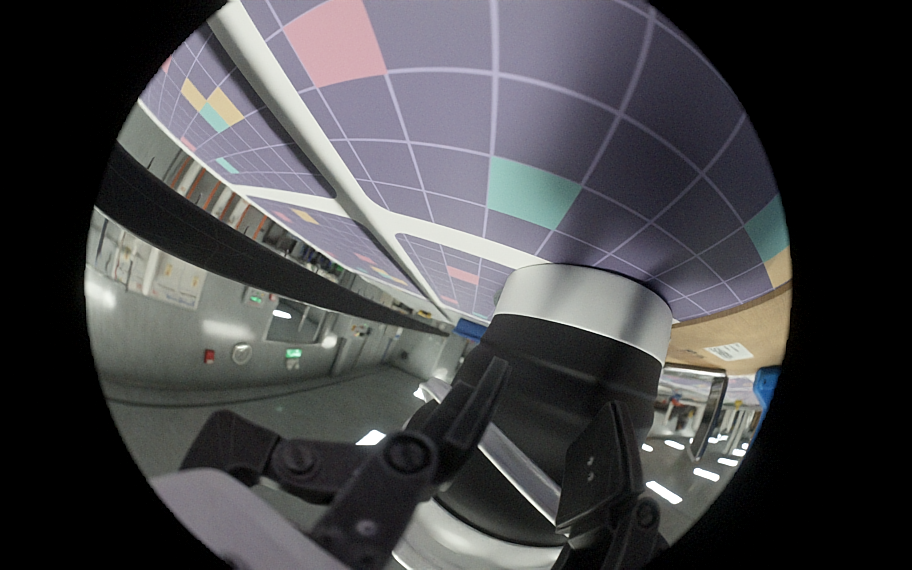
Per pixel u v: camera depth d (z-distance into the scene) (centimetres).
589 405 7.1
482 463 7.7
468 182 8.5
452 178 8.6
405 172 9.3
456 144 6.6
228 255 8.0
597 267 9.8
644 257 6.9
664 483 122.2
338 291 19.2
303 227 30.5
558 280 10.9
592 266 10.0
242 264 9.1
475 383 11.4
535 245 11.0
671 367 16.8
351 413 303.4
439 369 459.4
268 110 6.2
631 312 8.1
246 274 9.5
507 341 11.8
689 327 8.2
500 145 5.9
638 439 6.0
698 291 5.7
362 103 5.7
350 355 484.4
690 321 8.0
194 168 73.5
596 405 7.0
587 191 5.9
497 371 6.0
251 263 9.7
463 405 5.4
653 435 483.1
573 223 7.8
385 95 5.2
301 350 308.5
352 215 17.5
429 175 8.9
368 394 415.2
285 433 170.5
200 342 130.9
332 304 18.9
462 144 6.5
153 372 60.9
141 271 52.9
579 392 7.6
